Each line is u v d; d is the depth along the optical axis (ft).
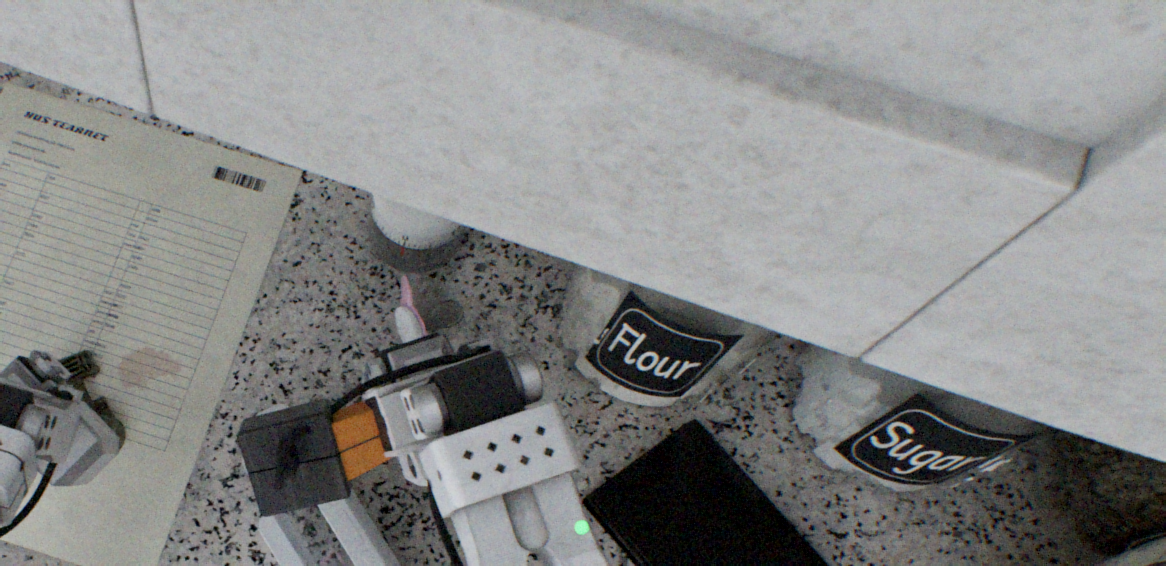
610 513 2.293
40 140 2.568
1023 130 0.604
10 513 1.653
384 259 2.464
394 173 0.816
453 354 1.800
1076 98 0.577
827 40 0.598
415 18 0.660
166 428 2.388
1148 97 0.565
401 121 0.756
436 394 1.521
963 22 0.559
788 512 2.332
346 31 0.694
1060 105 0.584
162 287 2.472
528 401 1.543
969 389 0.795
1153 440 0.772
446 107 0.725
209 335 2.442
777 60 0.617
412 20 0.663
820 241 0.708
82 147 2.563
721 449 2.328
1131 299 0.655
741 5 0.598
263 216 2.515
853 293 0.744
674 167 0.695
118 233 2.507
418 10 0.653
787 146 0.642
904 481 2.239
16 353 2.435
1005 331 0.721
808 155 0.643
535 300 2.459
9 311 2.460
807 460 2.360
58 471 1.920
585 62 0.641
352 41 0.700
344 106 0.765
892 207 0.656
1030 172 0.598
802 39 0.603
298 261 2.489
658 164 0.698
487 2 0.629
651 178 0.713
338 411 1.720
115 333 2.445
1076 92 0.574
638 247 0.787
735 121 0.640
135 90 0.845
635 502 2.291
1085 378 0.736
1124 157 0.570
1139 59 0.548
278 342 2.440
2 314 2.459
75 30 0.803
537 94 0.681
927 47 0.579
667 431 2.379
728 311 0.819
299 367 2.424
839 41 0.596
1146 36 0.537
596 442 2.374
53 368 1.972
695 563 2.256
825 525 2.324
